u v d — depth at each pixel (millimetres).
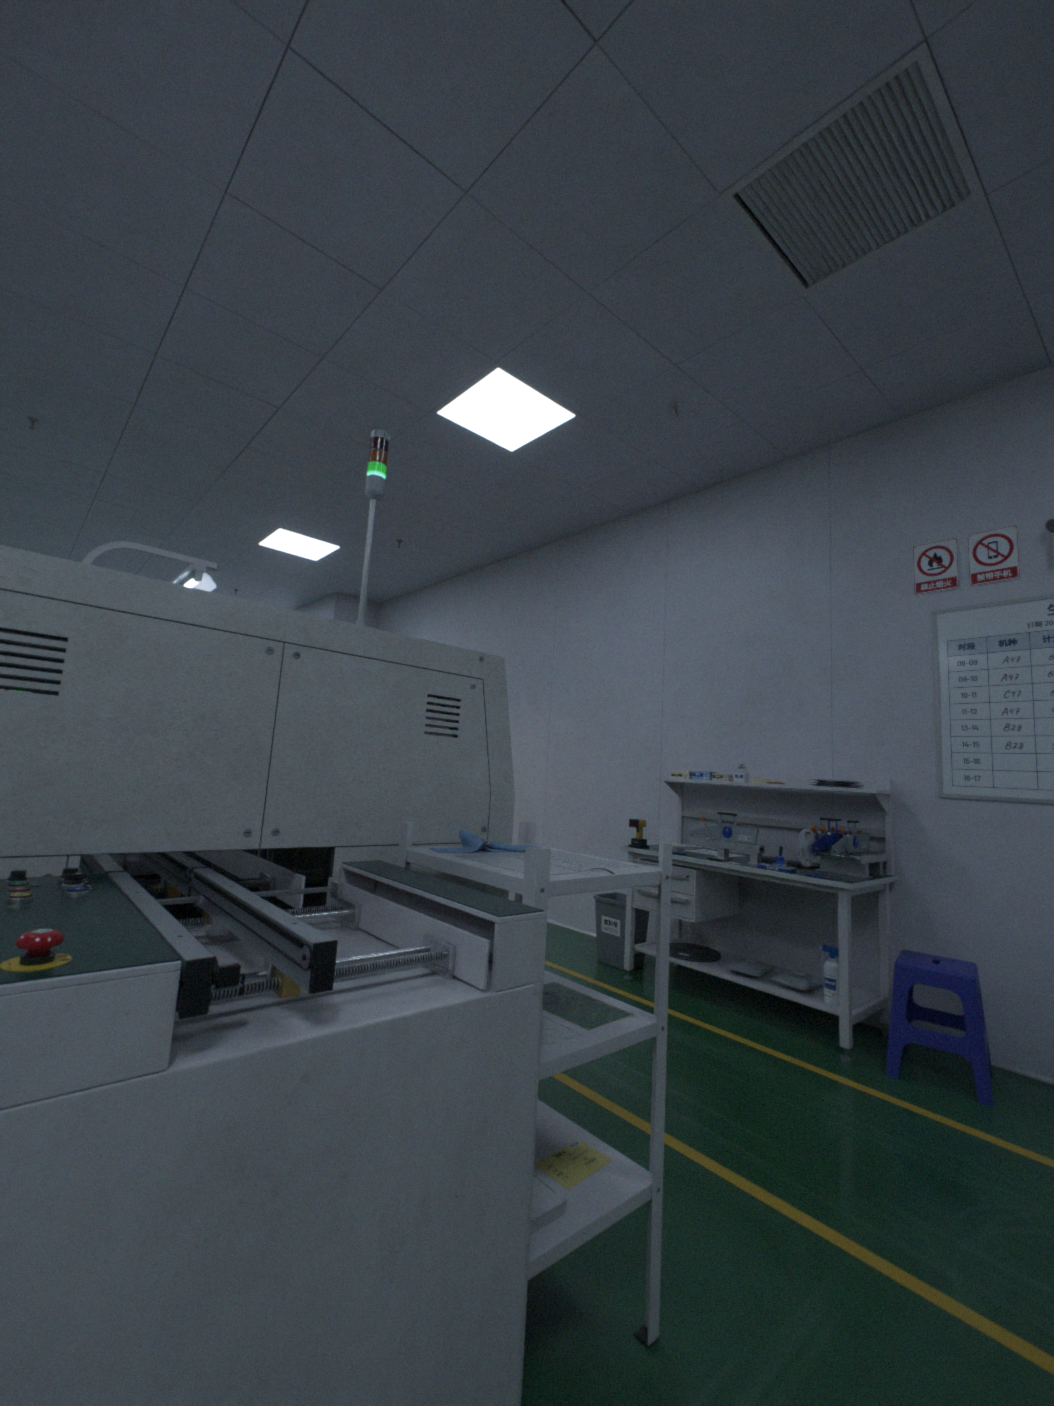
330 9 1686
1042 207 2118
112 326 3003
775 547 3802
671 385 3186
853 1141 2014
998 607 2893
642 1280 1399
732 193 2130
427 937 1065
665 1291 1372
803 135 1928
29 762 1084
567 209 2236
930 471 3200
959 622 3004
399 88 1872
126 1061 642
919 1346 1274
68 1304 598
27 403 3727
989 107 1824
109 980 637
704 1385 1162
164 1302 650
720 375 3085
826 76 1771
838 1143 1997
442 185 2175
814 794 3416
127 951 698
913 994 2937
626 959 3527
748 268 2441
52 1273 592
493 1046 955
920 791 3032
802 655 3578
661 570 4454
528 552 5661
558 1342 1232
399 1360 820
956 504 3089
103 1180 623
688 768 4051
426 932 1090
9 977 599
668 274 2493
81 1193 611
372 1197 809
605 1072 2383
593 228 2306
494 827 1762
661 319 2737
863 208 2170
